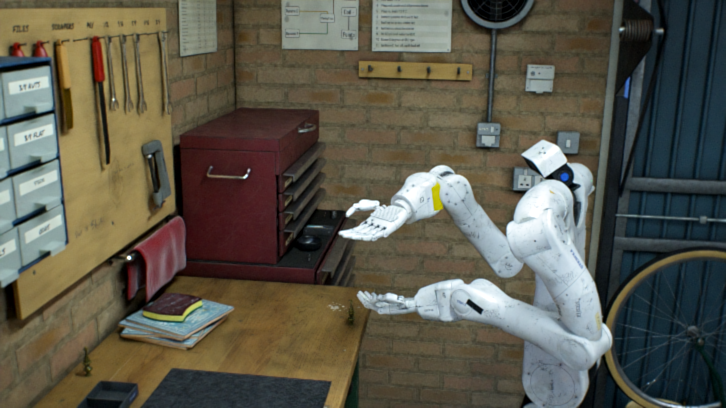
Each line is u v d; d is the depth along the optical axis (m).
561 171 1.639
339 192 2.887
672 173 2.676
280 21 2.735
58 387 1.574
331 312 2.002
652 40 2.161
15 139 1.120
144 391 1.569
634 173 2.706
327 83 2.776
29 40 1.372
